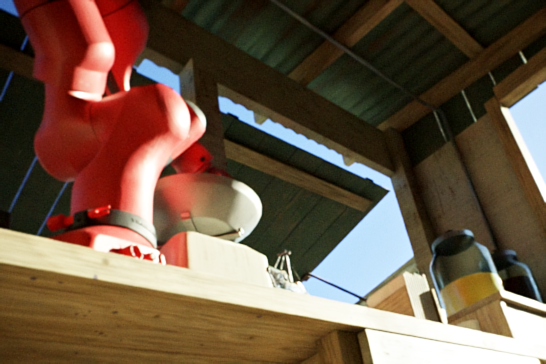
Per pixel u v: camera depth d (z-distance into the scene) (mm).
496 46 2251
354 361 782
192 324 669
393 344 835
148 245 730
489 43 2301
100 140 802
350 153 2255
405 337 868
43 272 499
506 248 2048
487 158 2201
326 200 2393
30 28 769
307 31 2114
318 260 2720
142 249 699
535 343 1338
